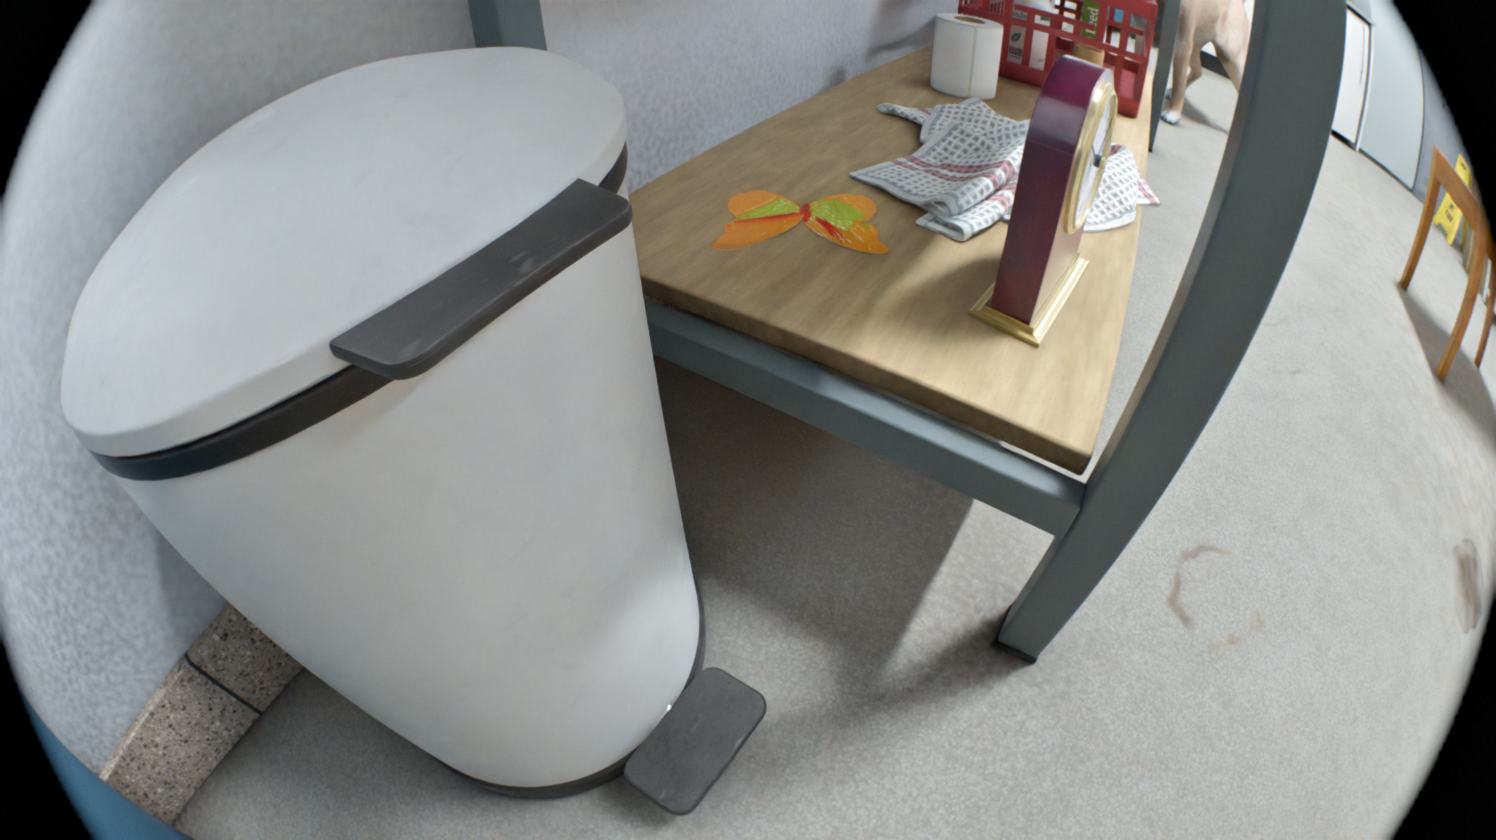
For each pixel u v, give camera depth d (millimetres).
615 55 468
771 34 631
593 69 457
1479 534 352
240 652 341
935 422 342
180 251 106
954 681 401
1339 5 84
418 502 152
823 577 468
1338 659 344
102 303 102
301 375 110
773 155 561
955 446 329
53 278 158
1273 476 499
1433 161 551
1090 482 303
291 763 344
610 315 196
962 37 650
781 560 480
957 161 515
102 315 99
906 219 468
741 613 449
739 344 394
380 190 120
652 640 306
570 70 184
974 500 510
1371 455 501
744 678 414
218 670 323
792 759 371
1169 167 1070
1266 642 378
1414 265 756
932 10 979
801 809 346
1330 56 102
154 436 97
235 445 109
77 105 126
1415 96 1181
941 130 553
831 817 341
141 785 240
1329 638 362
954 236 444
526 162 143
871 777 359
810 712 394
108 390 93
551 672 241
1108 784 330
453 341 110
